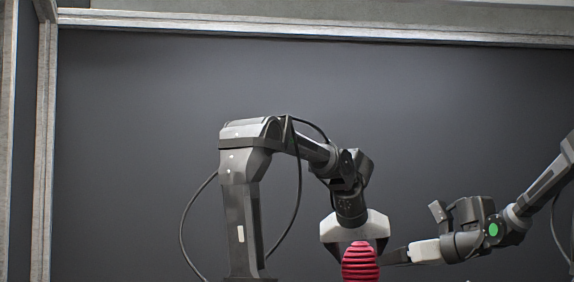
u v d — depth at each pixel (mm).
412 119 2264
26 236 1918
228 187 1372
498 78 2321
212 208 2144
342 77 2250
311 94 2229
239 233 1363
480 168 2275
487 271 2236
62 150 2106
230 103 2191
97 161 2115
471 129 2287
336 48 2259
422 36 2260
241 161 1367
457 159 2268
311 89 2231
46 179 2050
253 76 2211
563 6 2131
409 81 2278
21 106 1780
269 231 2159
